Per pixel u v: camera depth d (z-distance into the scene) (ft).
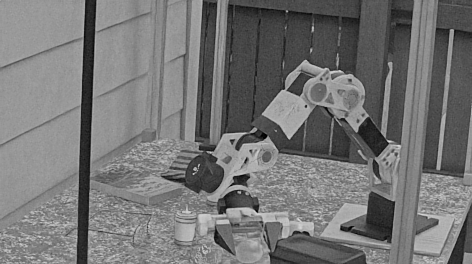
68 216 8.121
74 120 9.074
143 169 9.283
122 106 9.954
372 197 8.142
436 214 8.665
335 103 7.642
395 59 16.163
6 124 7.987
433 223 8.291
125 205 8.426
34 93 8.345
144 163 9.440
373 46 15.714
